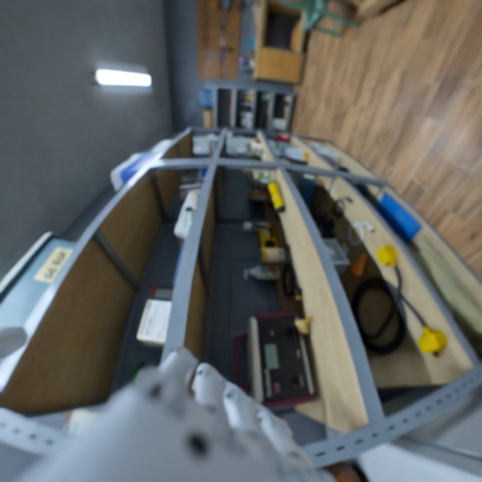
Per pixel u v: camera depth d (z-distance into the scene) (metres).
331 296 0.381
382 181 1.012
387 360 0.491
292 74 2.220
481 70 0.329
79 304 0.397
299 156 1.341
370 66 0.944
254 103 2.743
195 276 0.551
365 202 0.734
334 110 1.605
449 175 0.578
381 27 0.720
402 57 0.663
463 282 0.474
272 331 0.507
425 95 0.607
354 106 1.265
